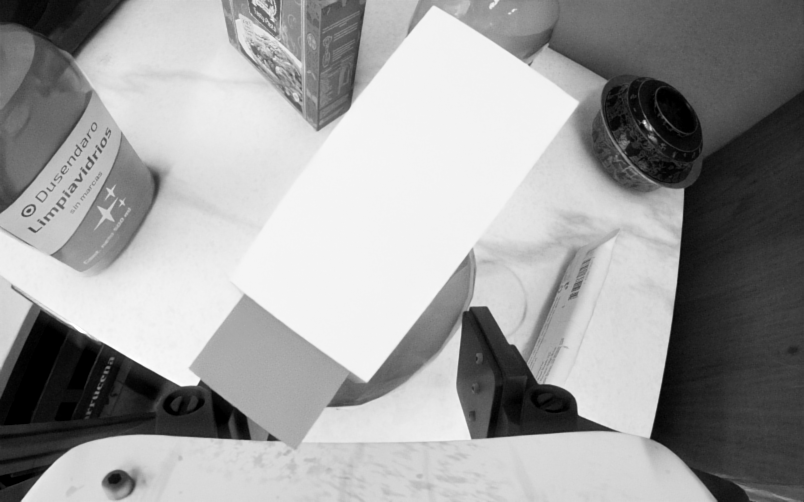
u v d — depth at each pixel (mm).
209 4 358
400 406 284
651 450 54
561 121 56
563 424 80
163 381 1053
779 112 342
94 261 248
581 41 401
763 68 322
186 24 346
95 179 210
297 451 53
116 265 273
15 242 259
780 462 224
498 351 103
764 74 327
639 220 374
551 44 421
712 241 397
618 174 353
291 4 233
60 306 255
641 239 368
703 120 413
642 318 343
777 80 323
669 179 328
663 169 321
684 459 316
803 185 291
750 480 241
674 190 397
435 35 56
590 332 329
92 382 902
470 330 119
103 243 246
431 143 51
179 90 324
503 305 321
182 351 266
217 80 333
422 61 55
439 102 53
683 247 444
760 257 321
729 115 389
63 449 445
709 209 419
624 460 52
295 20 243
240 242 297
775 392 255
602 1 350
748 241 343
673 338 403
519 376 92
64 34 285
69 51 300
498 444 56
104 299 264
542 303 328
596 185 375
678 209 390
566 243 349
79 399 857
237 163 314
